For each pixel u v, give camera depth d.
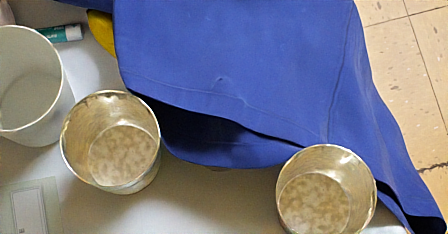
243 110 0.642
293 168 0.662
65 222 0.695
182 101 0.636
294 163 0.645
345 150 0.620
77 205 0.698
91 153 0.706
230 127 0.645
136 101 0.637
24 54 0.679
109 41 0.701
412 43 1.690
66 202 0.699
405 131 1.649
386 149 0.731
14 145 0.709
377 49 1.686
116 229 0.694
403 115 1.656
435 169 1.633
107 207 0.698
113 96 0.640
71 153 0.648
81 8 0.737
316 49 0.700
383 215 0.697
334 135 0.689
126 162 0.705
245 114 0.642
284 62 0.680
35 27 0.733
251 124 0.641
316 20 0.709
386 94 1.666
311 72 0.694
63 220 0.695
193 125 0.670
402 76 1.674
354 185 0.668
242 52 0.673
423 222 0.762
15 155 0.707
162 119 0.672
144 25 0.676
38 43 0.648
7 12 0.695
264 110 0.651
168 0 0.695
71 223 0.695
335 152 0.634
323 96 0.697
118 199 0.700
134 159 0.705
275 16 0.702
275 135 0.642
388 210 0.698
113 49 0.702
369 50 1.686
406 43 1.689
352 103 0.705
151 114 0.630
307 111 0.676
